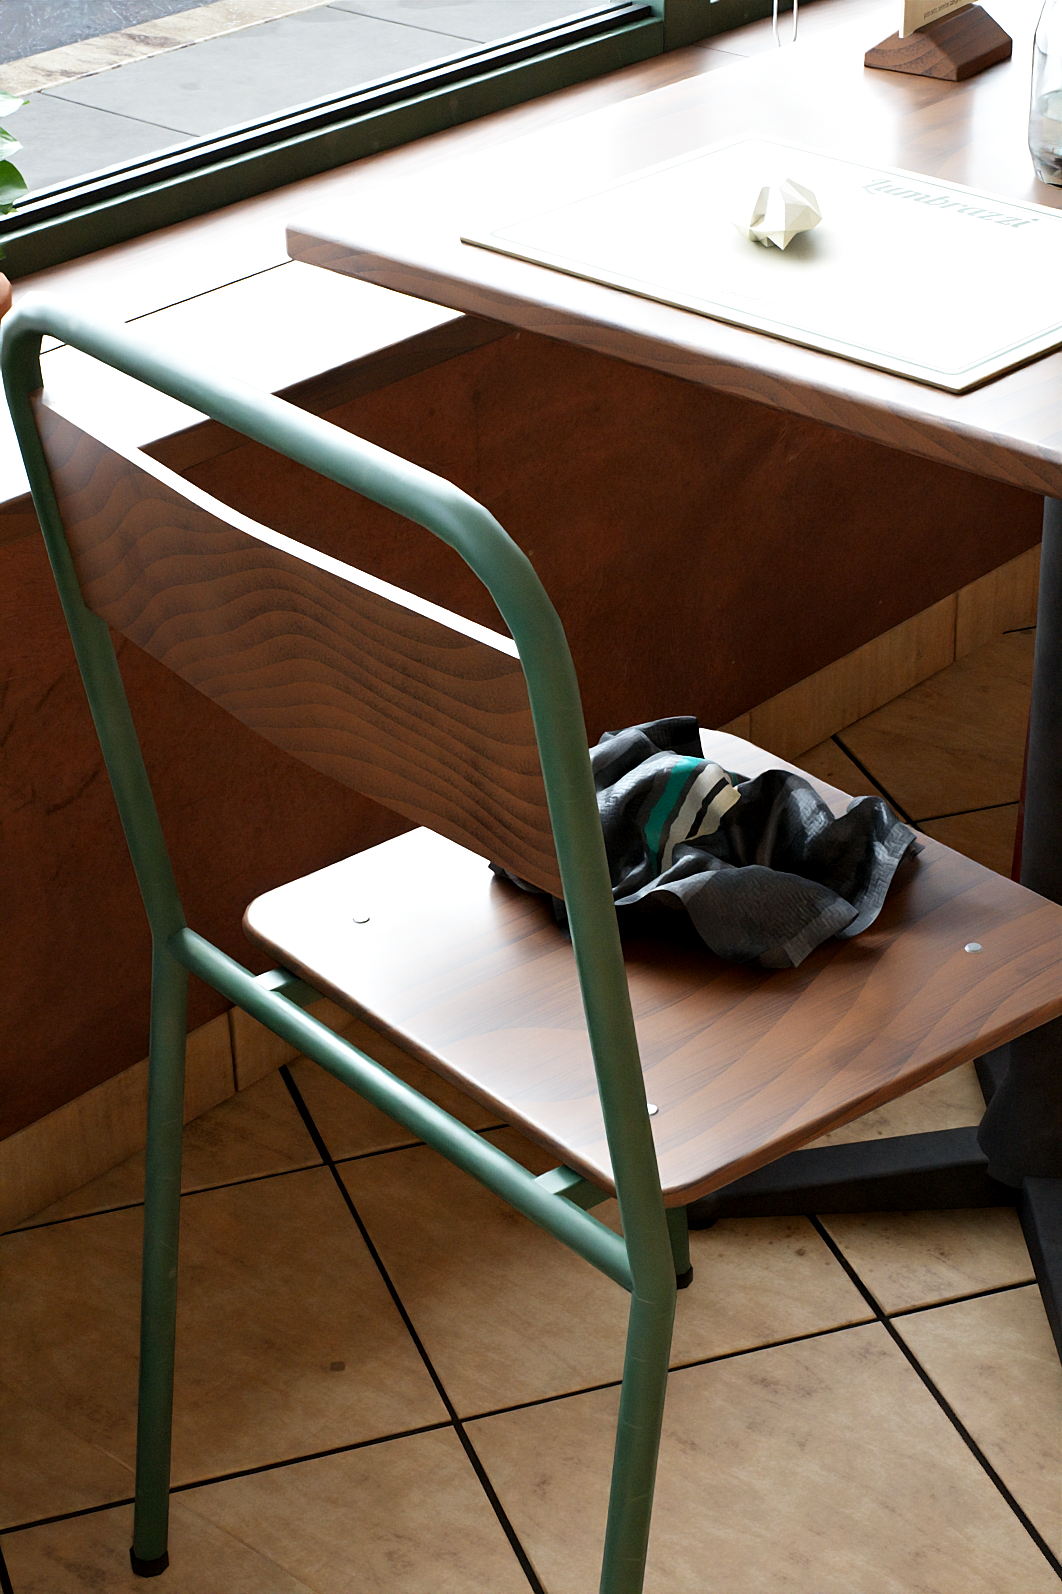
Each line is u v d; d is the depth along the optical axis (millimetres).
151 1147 1791
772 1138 1526
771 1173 2201
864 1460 1995
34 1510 1969
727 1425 2027
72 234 2137
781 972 1657
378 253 1802
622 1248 1474
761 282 1726
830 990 1641
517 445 2374
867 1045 1595
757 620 2695
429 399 2281
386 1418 2039
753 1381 2064
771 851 1715
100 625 1619
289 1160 2290
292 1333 2117
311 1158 2291
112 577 1551
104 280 2102
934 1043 1596
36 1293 2160
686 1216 2127
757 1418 2032
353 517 2260
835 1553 1922
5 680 2053
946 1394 2049
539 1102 1557
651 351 1682
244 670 1462
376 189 1892
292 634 1404
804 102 2029
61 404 1518
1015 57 2108
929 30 2063
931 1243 2189
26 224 2121
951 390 1590
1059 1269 2089
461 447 2326
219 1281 2167
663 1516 1953
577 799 1291
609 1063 1373
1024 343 1638
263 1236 2211
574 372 2398
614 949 1340
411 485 1273
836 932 1677
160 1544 1908
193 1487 1989
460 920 1709
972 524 2914
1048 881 2069
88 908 2181
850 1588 1895
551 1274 2167
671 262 1757
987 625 2986
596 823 1305
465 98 2390
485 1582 1906
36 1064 2191
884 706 2893
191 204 2211
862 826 1700
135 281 2099
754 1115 1543
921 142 1951
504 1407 2049
